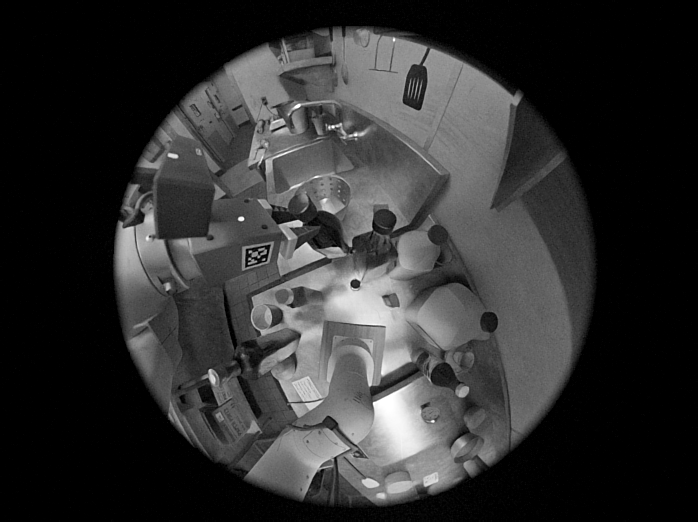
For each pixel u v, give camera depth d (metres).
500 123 0.103
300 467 0.065
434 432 0.233
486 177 0.194
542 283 0.144
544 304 0.141
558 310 0.108
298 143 0.710
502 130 0.109
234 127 2.659
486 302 0.313
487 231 0.251
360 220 0.508
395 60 0.147
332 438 0.091
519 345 0.206
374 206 0.509
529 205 0.134
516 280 0.206
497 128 0.114
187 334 0.606
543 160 0.059
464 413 0.285
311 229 0.179
